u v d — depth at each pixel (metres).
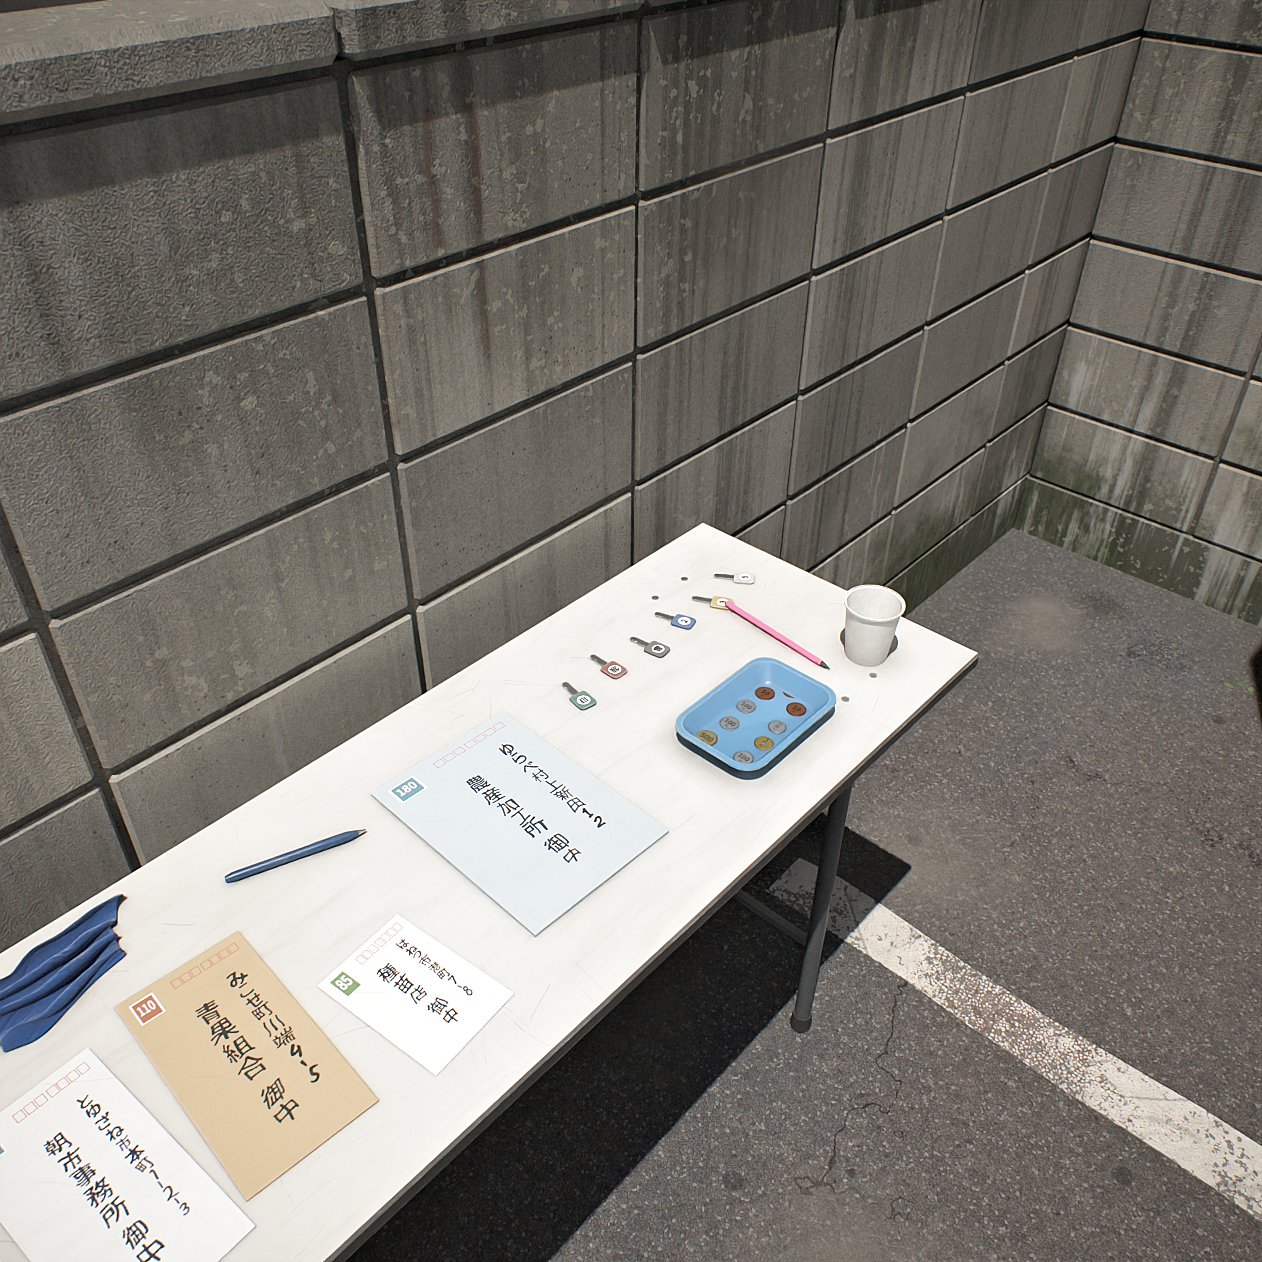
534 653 1.403
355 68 1.029
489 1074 0.955
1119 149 2.368
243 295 1.033
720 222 1.508
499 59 1.133
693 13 1.308
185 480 1.069
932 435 2.323
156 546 1.076
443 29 1.058
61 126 0.865
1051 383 2.717
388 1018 0.995
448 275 1.201
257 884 1.112
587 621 1.456
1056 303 2.524
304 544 1.210
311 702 1.316
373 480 1.246
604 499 1.587
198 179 0.956
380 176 1.088
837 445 2.026
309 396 1.134
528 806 1.193
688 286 1.514
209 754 1.233
